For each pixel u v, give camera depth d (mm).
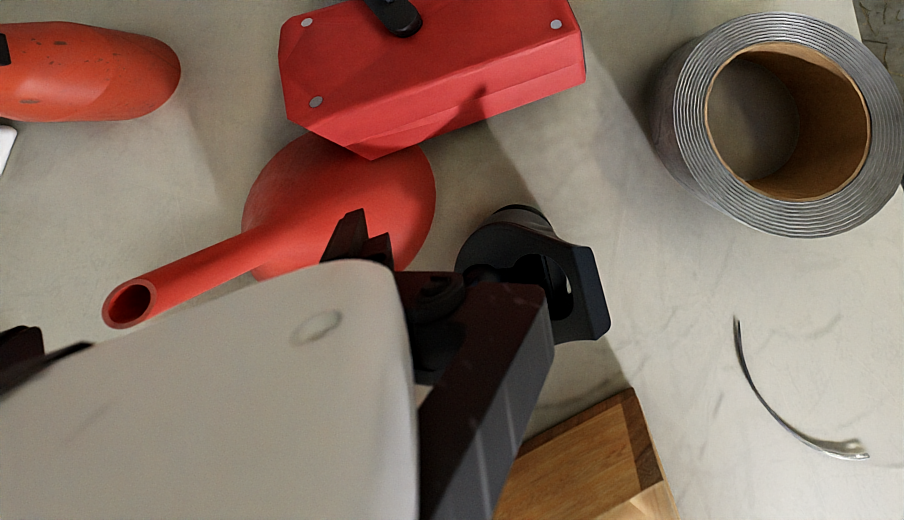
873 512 208
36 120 195
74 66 191
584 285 144
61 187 221
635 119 232
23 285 215
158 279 120
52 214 219
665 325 216
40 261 216
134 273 216
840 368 216
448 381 66
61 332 212
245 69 232
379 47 174
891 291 222
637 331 215
